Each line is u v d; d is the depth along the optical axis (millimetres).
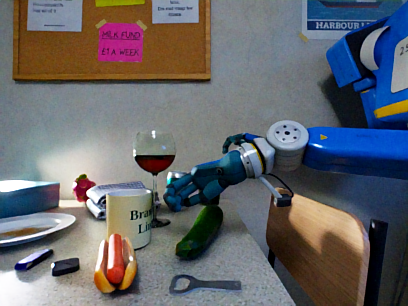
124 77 842
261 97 861
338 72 740
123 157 855
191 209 673
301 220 515
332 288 380
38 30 851
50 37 851
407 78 518
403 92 527
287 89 862
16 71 842
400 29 563
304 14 868
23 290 266
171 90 861
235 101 860
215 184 393
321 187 853
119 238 339
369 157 326
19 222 503
